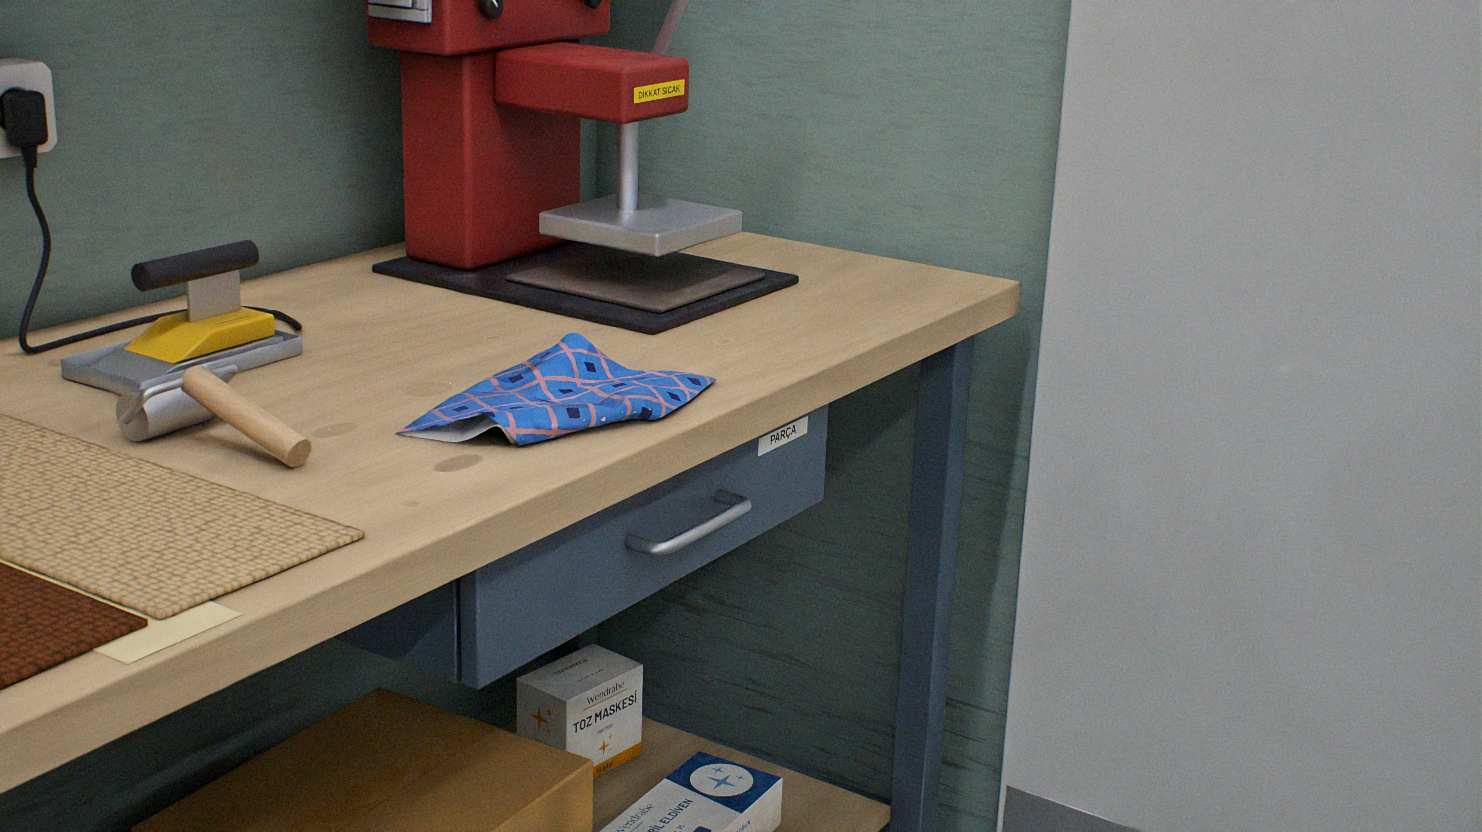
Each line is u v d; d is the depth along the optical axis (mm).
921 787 2250
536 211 2068
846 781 2475
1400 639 1936
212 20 1869
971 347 2104
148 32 1806
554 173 2082
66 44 1732
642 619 2612
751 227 2339
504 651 1463
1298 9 1836
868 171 2222
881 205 2223
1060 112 2064
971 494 2252
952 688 2340
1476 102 1764
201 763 2069
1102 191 2000
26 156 1654
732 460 1701
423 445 1490
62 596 1174
